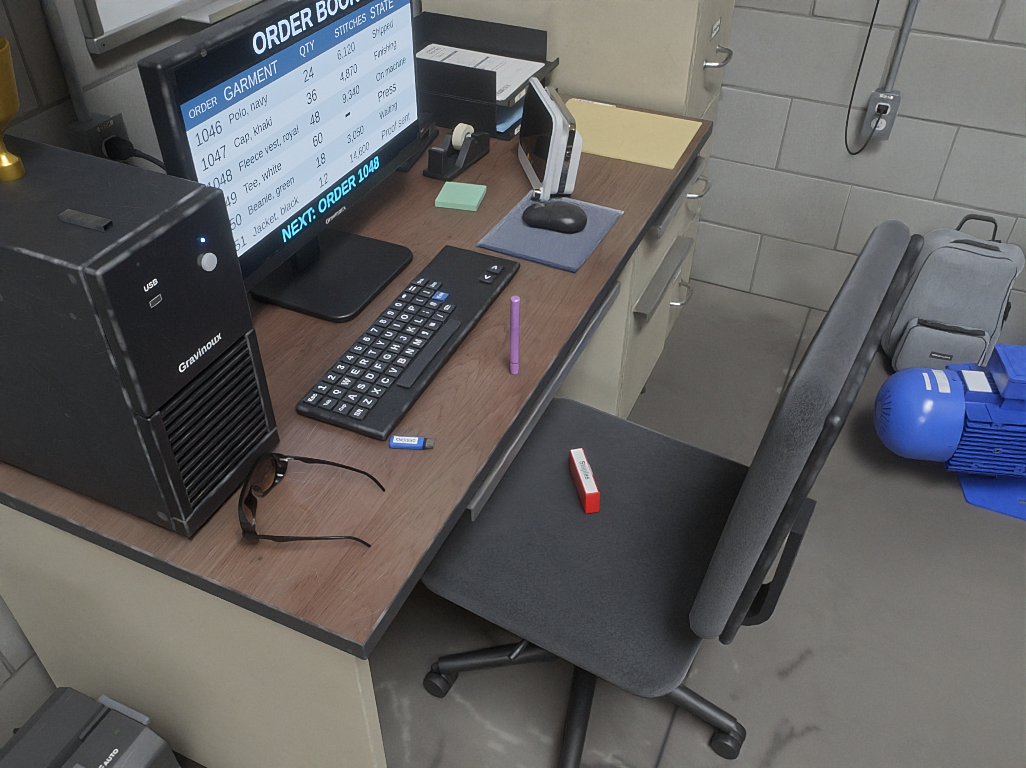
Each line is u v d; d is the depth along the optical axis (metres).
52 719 1.201
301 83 1.155
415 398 1.157
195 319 0.880
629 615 1.242
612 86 1.917
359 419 1.115
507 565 1.309
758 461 0.899
